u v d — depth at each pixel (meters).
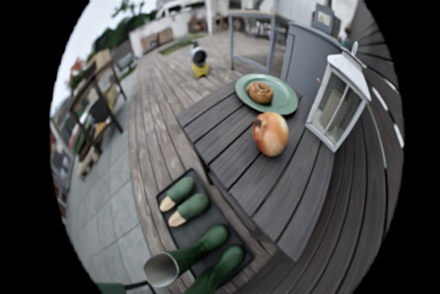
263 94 0.309
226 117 0.322
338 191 0.259
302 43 0.339
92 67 0.393
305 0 0.656
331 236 0.153
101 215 0.426
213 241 0.445
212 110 0.339
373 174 0.089
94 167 0.686
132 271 0.279
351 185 0.191
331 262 0.089
